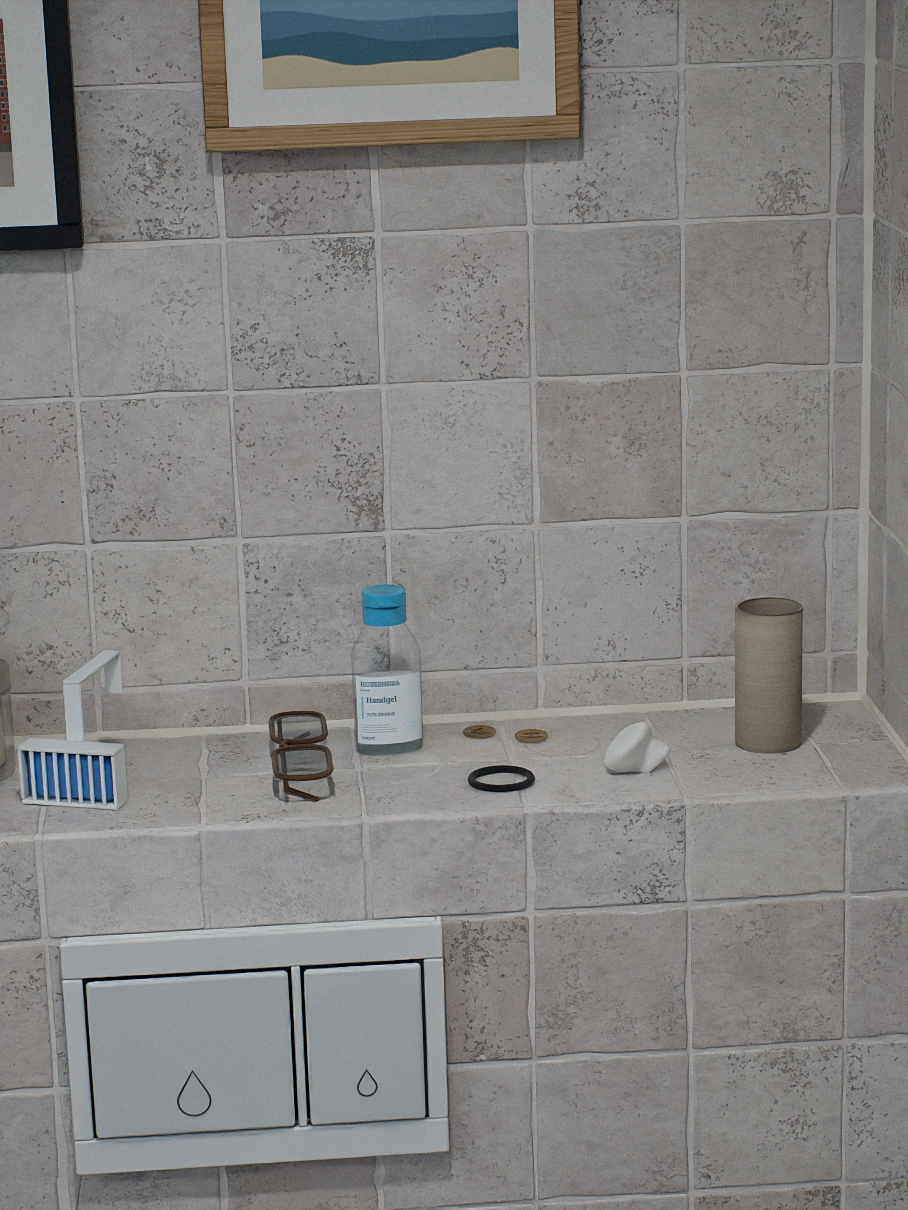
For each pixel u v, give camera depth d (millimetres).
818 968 1776
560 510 1884
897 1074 1801
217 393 1842
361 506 1871
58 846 1709
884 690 1881
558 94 1785
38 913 1721
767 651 1805
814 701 1933
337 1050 1745
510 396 1859
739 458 1884
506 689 1916
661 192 1829
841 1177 1820
